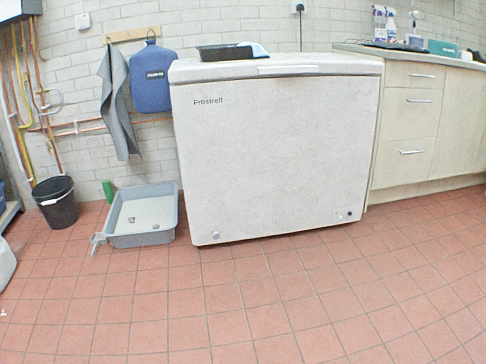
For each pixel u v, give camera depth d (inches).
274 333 40.32
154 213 67.05
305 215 57.00
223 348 38.58
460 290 41.57
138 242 58.46
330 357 35.78
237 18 61.91
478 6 64.50
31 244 60.25
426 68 50.78
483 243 50.63
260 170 50.97
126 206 70.40
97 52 60.22
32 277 50.77
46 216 62.89
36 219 69.66
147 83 59.97
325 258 53.44
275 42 65.72
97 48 59.79
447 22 67.02
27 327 39.94
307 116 47.68
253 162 50.07
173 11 59.03
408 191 67.95
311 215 57.25
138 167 75.02
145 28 59.19
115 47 57.16
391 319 39.68
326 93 46.27
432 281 44.79
